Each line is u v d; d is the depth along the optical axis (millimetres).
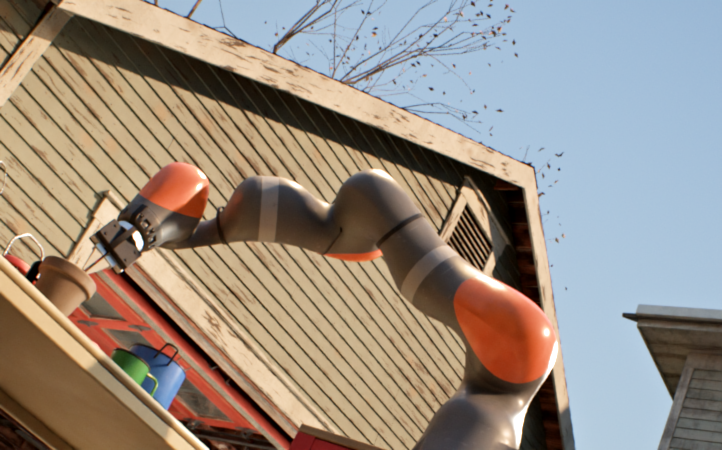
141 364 2106
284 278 5938
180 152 5206
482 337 1962
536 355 1948
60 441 2536
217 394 6984
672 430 10241
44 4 4435
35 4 4386
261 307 5814
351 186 2094
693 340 10446
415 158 6843
